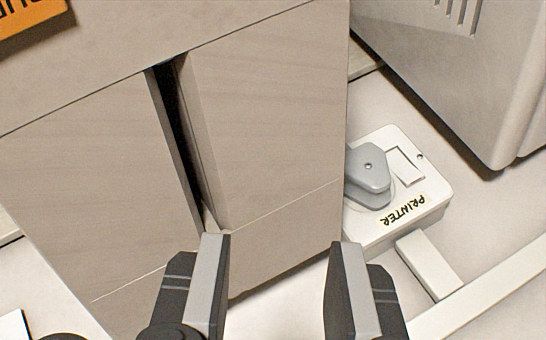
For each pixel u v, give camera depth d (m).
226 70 0.238
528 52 0.350
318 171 0.330
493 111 0.412
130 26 0.198
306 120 0.289
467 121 0.449
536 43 0.341
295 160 0.310
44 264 0.483
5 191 0.222
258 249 0.359
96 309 0.317
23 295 0.467
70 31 0.186
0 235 0.483
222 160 0.279
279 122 0.280
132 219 0.277
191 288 0.116
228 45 0.228
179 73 0.234
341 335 0.114
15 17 0.167
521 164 0.506
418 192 0.450
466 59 0.414
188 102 0.247
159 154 0.254
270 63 0.247
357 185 0.435
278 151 0.297
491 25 0.371
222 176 0.288
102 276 0.298
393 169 0.467
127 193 0.261
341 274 0.125
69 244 0.266
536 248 0.436
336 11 0.244
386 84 0.575
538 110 0.410
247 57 0.238
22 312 0.457
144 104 0.228
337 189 0.355
